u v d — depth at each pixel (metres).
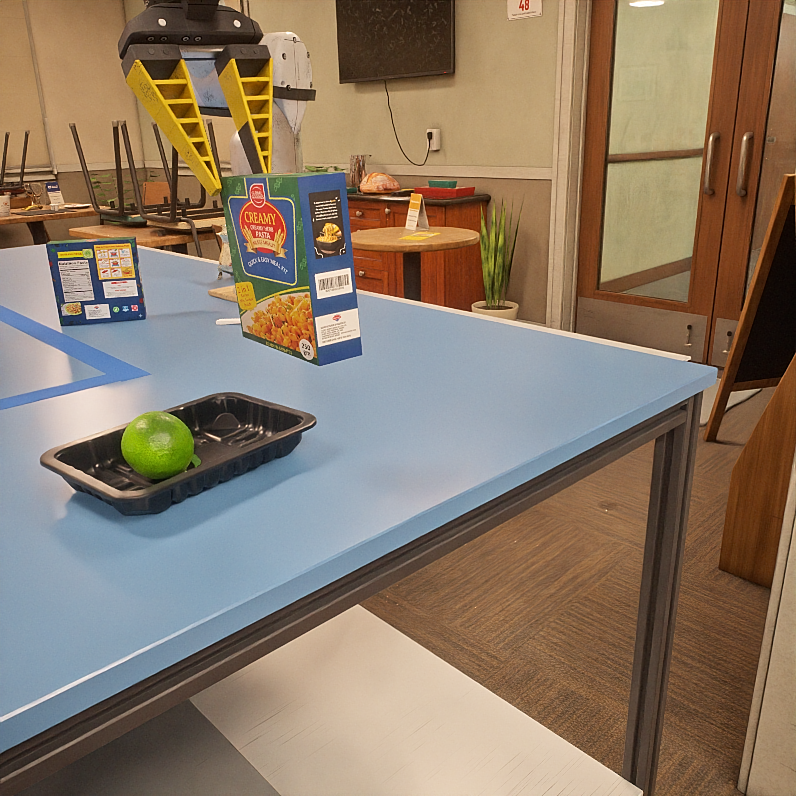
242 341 1.064
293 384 0.876
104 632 0.445
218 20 0.584
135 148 6.898
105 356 1.008
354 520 0.566
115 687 0.422
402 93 4.522
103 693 0.418
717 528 2.239
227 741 1.004
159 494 0.571
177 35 0.567
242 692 1.304
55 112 6.343
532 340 1.031
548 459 0.681
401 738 1.196
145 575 0.502
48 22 6.149
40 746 0.419
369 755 1.165
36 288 1.486
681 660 1.692
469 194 4.202
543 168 3.952
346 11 4.559
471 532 0.642
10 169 6.155
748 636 1.765
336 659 1.380
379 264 4.502
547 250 4.075
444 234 3.033
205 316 1.217
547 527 2.271
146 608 0.467
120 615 0.460
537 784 1.106
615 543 2.174
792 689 1.223
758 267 2.470
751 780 1.324
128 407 0.816
